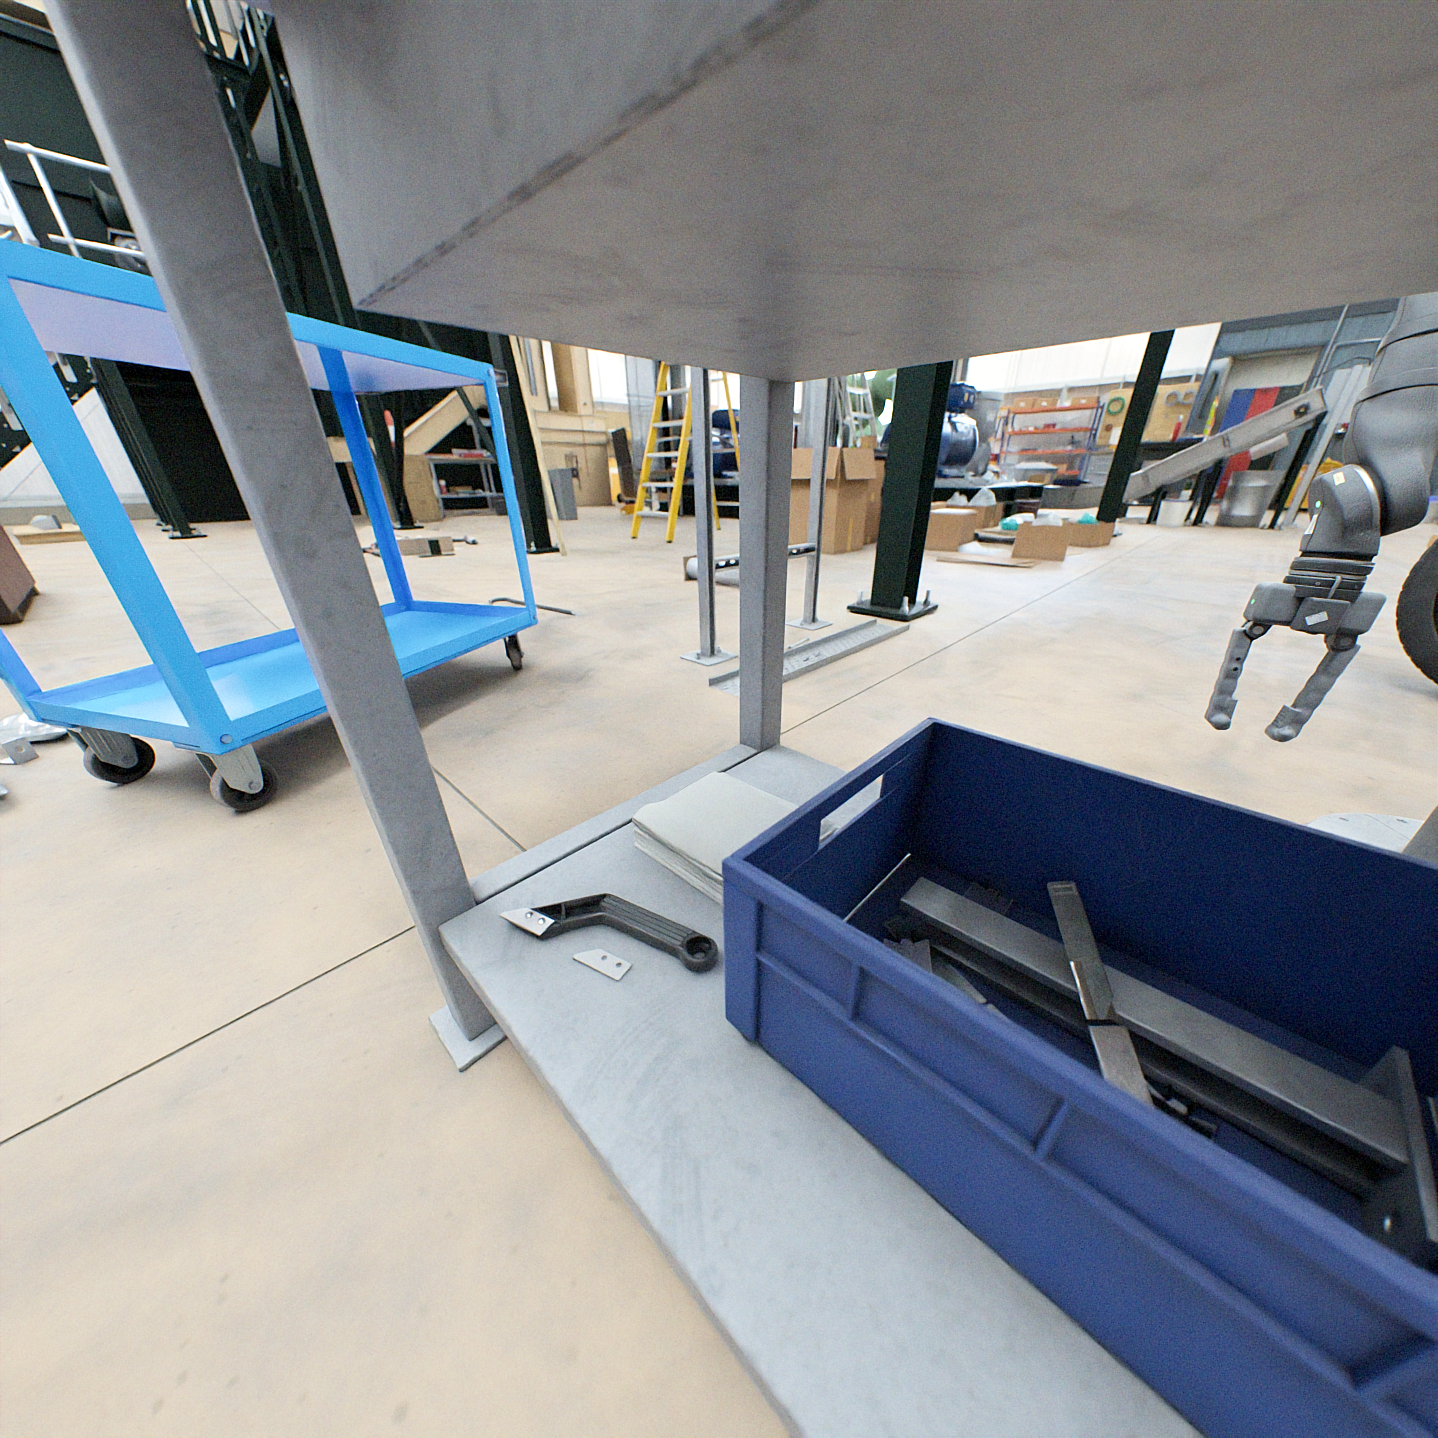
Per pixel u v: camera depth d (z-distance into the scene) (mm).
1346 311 6980
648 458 4957
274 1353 382
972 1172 276
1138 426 4557
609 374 12910
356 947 710
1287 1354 192
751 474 653
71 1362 378
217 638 2085
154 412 6848
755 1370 256
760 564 692
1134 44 130
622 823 653
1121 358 10604
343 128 263
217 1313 400
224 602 2687
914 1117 293
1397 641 1921
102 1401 362
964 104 150
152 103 254
